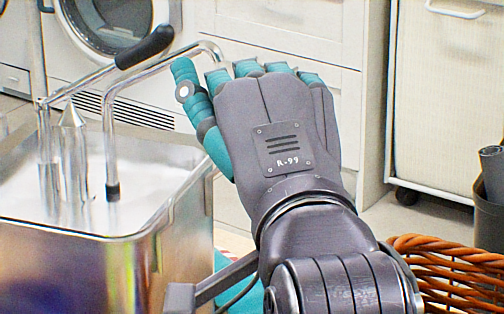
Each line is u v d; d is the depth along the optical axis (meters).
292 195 0.748
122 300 0.953
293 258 0.705
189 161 1.077
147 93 3.647
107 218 0.990
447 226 3.253
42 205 1.010
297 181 0.755
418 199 3.385
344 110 3.219
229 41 3.352
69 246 0.944
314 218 0.733
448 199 3.229
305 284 0.679
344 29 3.122
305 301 0.674
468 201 3.186
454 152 3.163
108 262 0.938
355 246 0.730
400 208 3.341
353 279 0.685
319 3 3.146
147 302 0.967
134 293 0.954
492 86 3.027
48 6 3.746
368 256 0.704
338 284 0.682
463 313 1.187
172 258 1.000
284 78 0.820
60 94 0.980
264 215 0.752
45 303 0.979
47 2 3.742
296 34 3.214
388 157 3.273
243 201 0.793
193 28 3.450
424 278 1.198
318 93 0.822
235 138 0.800
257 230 0.758
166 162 1.077
